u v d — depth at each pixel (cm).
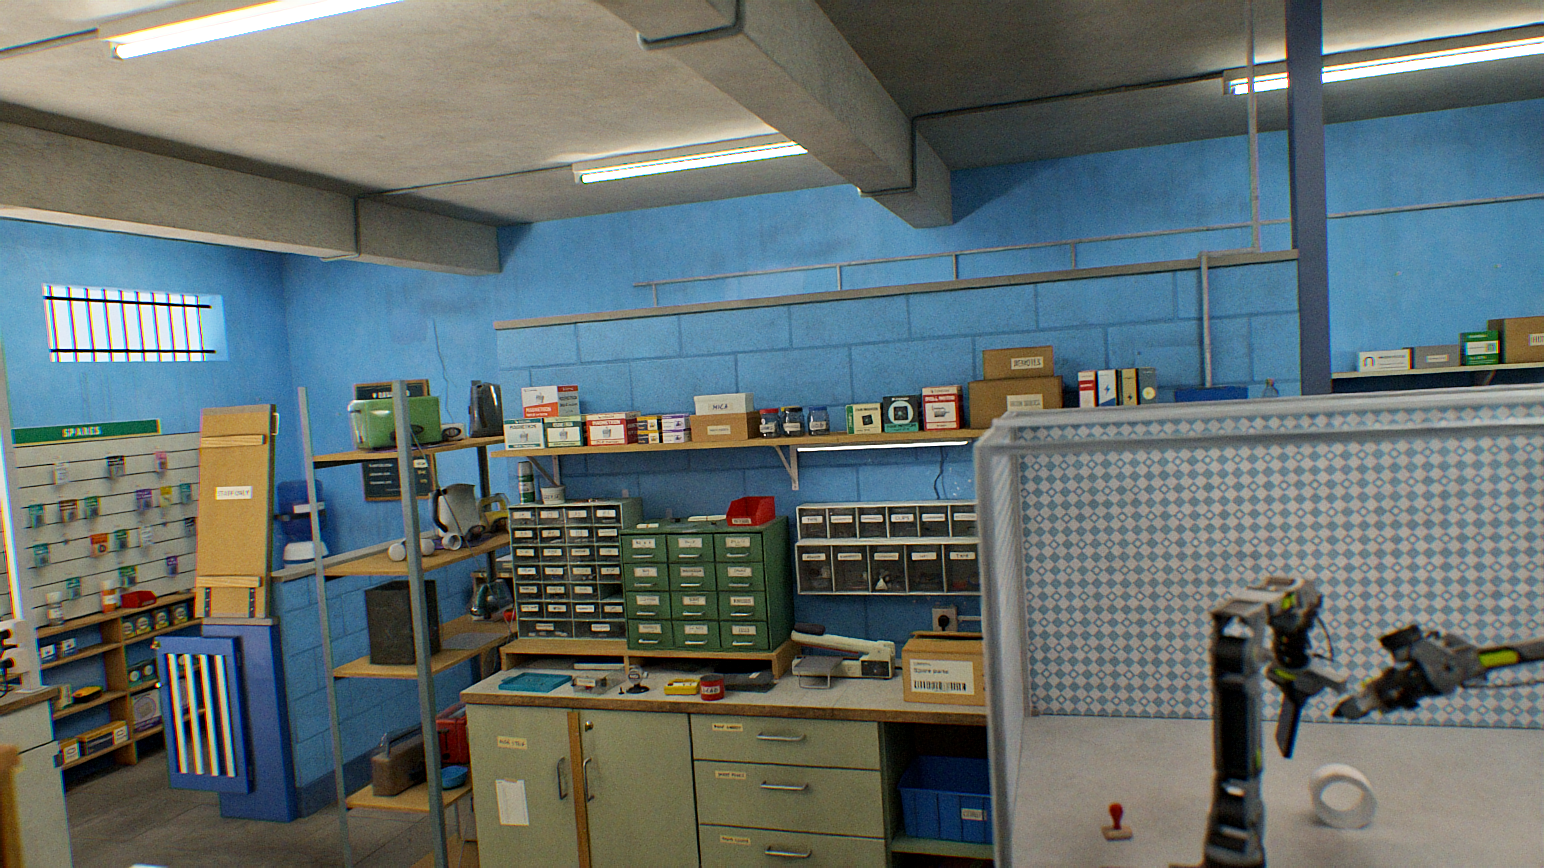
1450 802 199.2
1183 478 249.1
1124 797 211.0
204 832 440.0
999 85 369.3
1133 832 195.3
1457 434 142.0
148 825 451.3
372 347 644.1
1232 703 166.3
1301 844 186.4
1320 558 242.2
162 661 454.8
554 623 368.5
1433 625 236.8
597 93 346.6
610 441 334.8
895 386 323.9
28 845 338.6
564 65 314.4
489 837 326.7
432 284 626.7
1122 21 307.0
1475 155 455.1
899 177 387.4
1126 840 192.3
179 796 483.3
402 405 316.1
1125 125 447.2
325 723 462.7
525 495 354.1
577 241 594.1
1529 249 451.8
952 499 321.4
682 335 344.7
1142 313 299.6
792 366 333.8
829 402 331.0
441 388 631.0
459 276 620.4
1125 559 254.4
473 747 325.7
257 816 449.4
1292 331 287.9
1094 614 257.6
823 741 289.0
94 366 534.2
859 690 300.1
